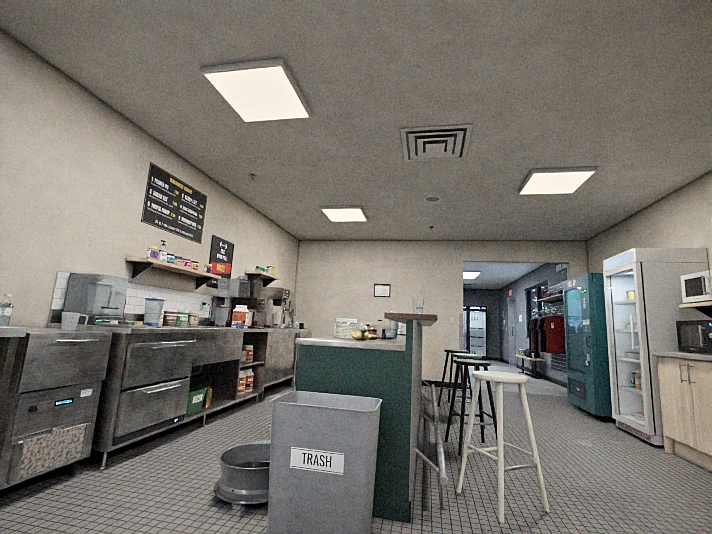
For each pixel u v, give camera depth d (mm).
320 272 7022
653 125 2790
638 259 3606
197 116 2998
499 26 1965
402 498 1834
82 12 2018
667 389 3179
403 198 4634
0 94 2176
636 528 1870
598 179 3784
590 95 2484
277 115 2840
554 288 7624
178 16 2011
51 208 2482
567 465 2737
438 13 1905
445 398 5196
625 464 2827
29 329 2099
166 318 3392
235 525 1705
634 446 3322
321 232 6565
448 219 5407
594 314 4410
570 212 4826
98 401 2234
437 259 6610
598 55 2130
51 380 1932
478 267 9249
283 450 1610
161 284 3522
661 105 2549
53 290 2506
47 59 2411
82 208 2704
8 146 2222
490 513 1946
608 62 2180
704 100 2474
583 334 4585
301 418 1613
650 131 2871
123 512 1766
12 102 2239
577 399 4729
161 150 3489
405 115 2830
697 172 3515
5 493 1887
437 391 5757
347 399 1875
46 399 1927
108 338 2273
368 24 1997
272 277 5480
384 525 1772
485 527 1803
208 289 4279
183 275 3837
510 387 6610
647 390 3397
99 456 2438
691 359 2898
